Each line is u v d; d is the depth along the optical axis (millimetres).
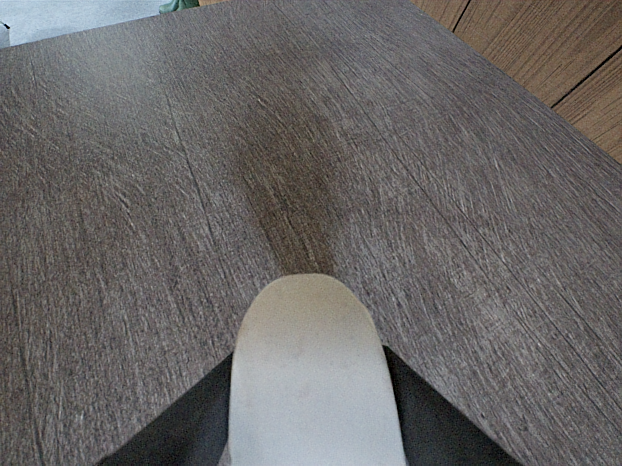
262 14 343
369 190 223
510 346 172
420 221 212
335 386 77
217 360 159
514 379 164
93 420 142
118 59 284
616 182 246
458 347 170
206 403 65
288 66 295
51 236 188
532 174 243
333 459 71
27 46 287
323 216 209
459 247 204
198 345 162
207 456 62
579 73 350
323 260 192
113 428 141
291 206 212
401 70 305
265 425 74
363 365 78
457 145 254
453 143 255
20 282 172
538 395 160
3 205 197
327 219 208
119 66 279
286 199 214
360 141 249
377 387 76
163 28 316
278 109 262
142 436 53
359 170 233
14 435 136
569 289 193
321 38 325
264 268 187
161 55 291
